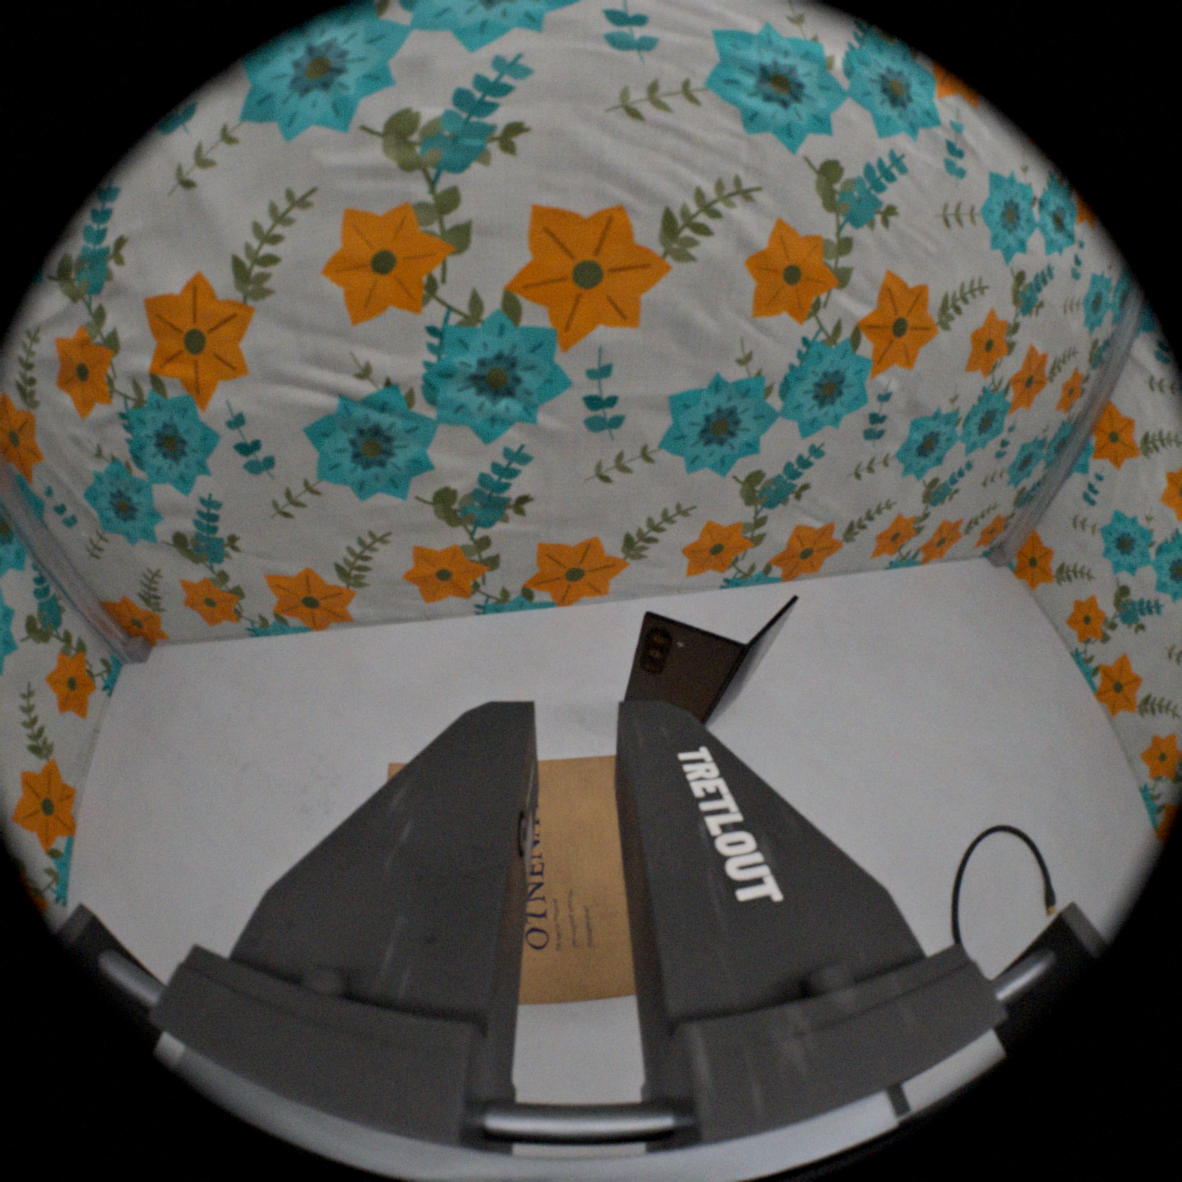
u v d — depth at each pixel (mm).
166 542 315
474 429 321
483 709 93
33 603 232
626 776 78
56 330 132
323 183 161
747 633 482
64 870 184
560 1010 232
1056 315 256
